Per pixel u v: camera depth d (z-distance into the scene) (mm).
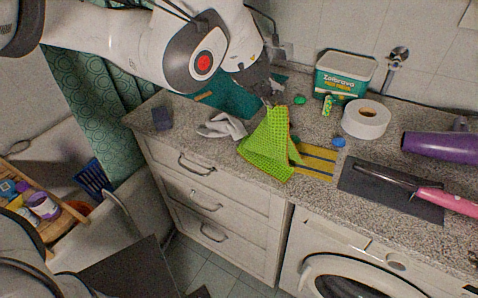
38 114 1357
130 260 675
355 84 827
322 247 841
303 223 807
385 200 645
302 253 942
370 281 735
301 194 669
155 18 313
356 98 857
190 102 960
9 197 1068
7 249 321
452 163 720
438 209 623
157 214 1386
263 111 908
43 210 957
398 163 727
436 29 772
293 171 712
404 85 918
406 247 567
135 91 1005
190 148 797
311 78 1041
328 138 805
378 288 727
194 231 1379
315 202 652
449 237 578
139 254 685
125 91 985
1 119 1229
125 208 1083
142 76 369
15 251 324
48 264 915
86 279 647
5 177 1183
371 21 846
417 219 610
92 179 1539
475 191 656
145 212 1291
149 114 920
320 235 743
